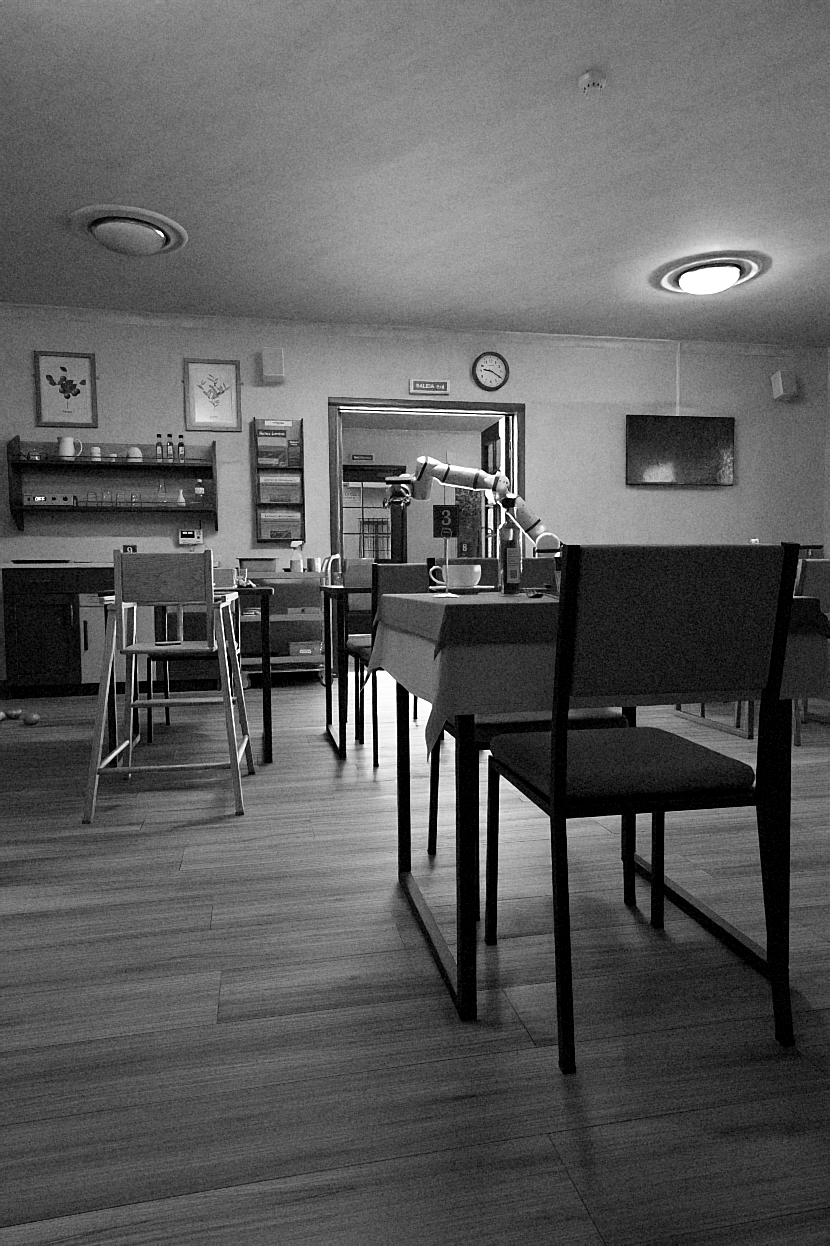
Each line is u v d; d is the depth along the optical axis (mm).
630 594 1239
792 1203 1006
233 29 2736
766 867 1354
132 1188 1040
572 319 5863
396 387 6045
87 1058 1317
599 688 1267
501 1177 1049
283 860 2204
